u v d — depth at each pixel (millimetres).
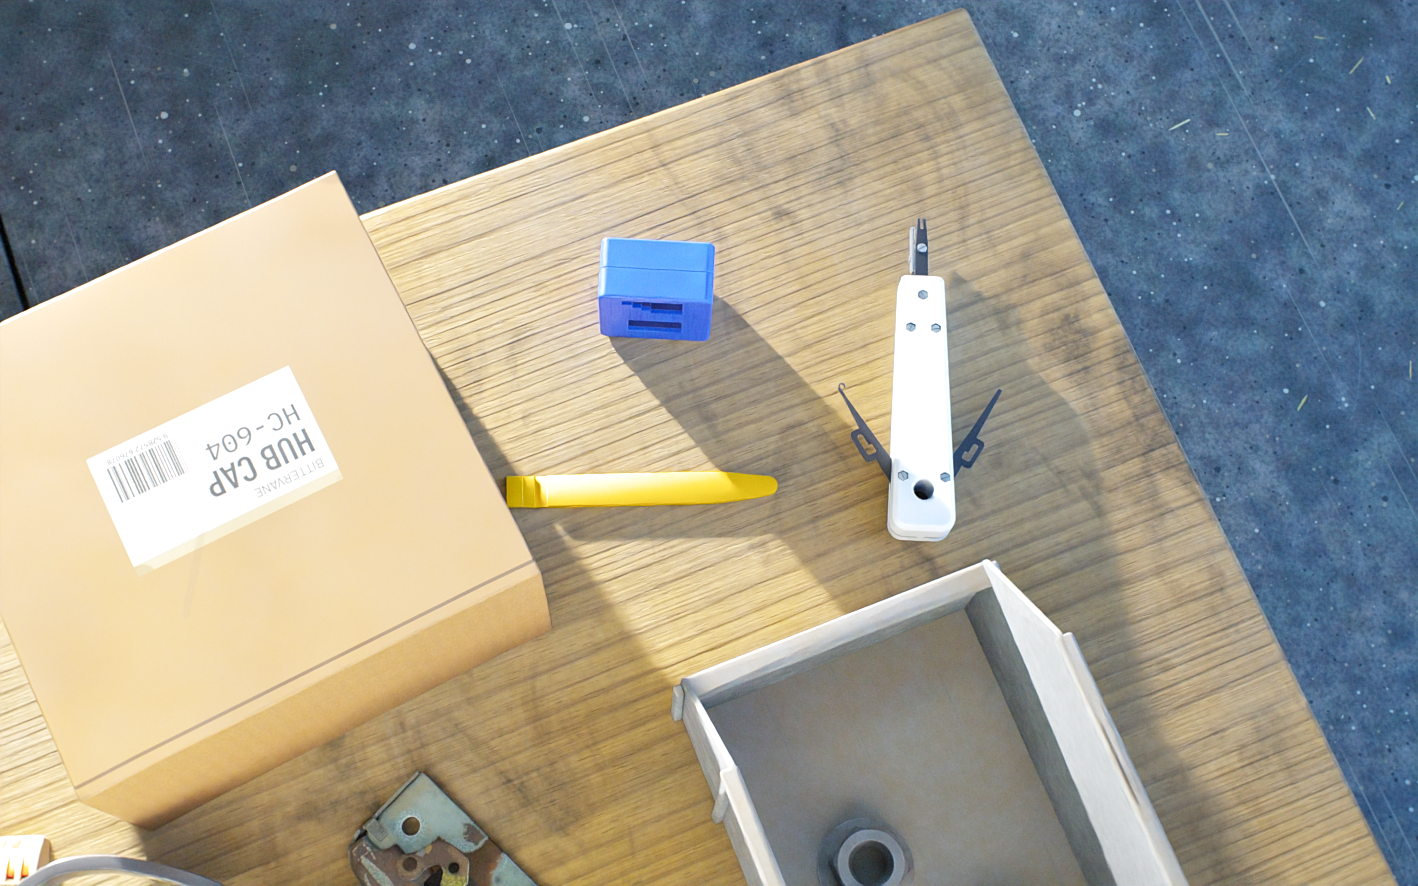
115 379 774
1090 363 904
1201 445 1801
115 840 826
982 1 1940
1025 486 884
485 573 753
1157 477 887
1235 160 1892
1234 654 863
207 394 773
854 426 891
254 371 776
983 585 801
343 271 791
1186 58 1925
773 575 869
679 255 860
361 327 783
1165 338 1833
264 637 743
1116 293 1846
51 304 783
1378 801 1703
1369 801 1703
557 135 1883
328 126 1880
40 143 1867
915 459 866
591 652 856
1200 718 853
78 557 751
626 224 920
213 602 747
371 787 836
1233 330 1837
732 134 936
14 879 804
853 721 845
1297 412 1813
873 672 852
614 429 888
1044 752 817
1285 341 1835
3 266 1827
